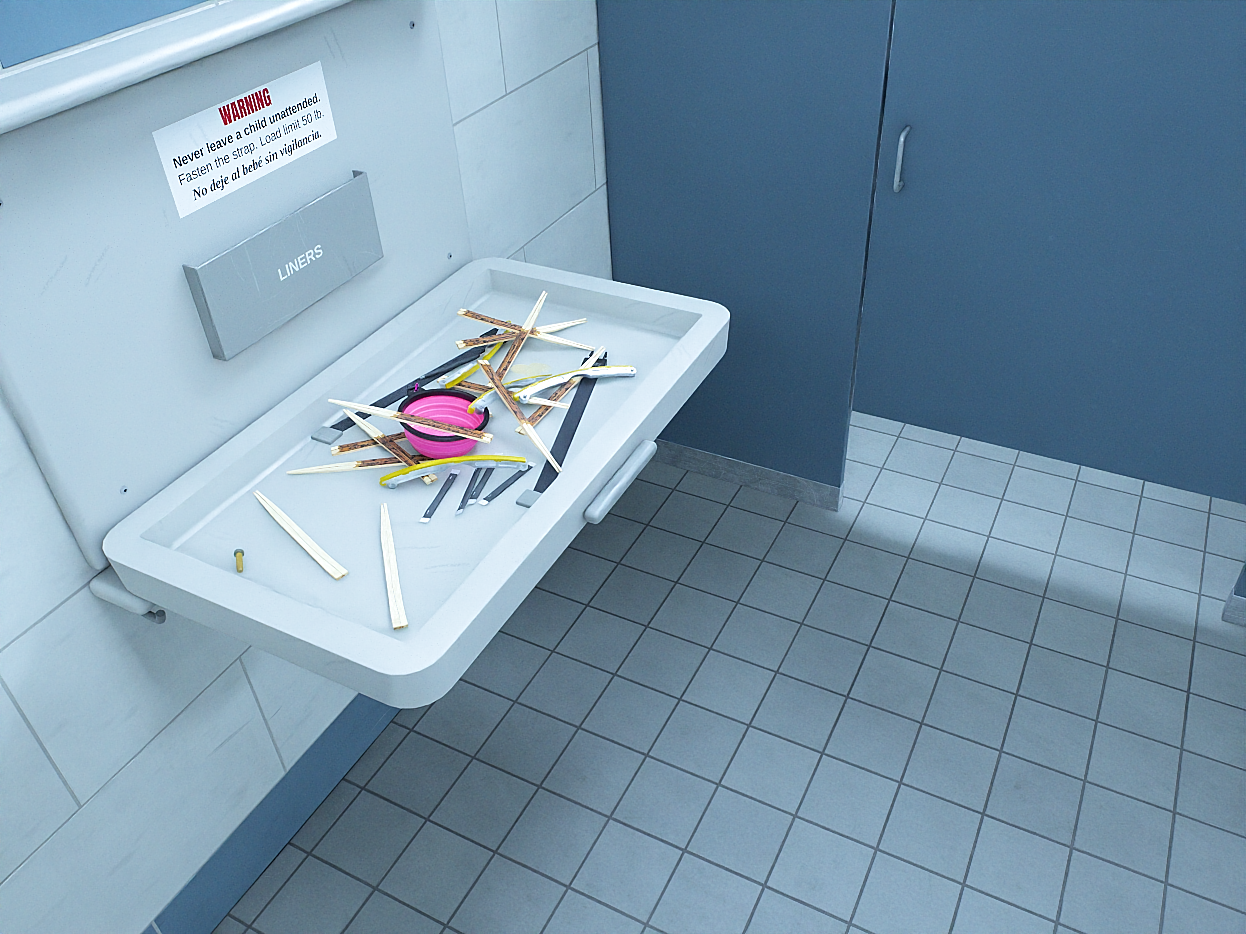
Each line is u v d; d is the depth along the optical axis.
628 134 2.221
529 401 1.551
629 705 2.095
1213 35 1.627
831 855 1.812
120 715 1.446
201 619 1.240
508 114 1.918
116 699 1.433
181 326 1.333
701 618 2.278
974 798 1.889
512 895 1.778
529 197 2.055
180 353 1.342
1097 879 1.755
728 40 1.999
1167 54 1.671
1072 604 2.263
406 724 2.081
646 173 2.255
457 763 2.001
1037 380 2.099
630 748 2.012
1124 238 1.863
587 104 2.165
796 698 2.090
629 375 1.611
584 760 1.993
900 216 2.039
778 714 2.060
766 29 1.952
